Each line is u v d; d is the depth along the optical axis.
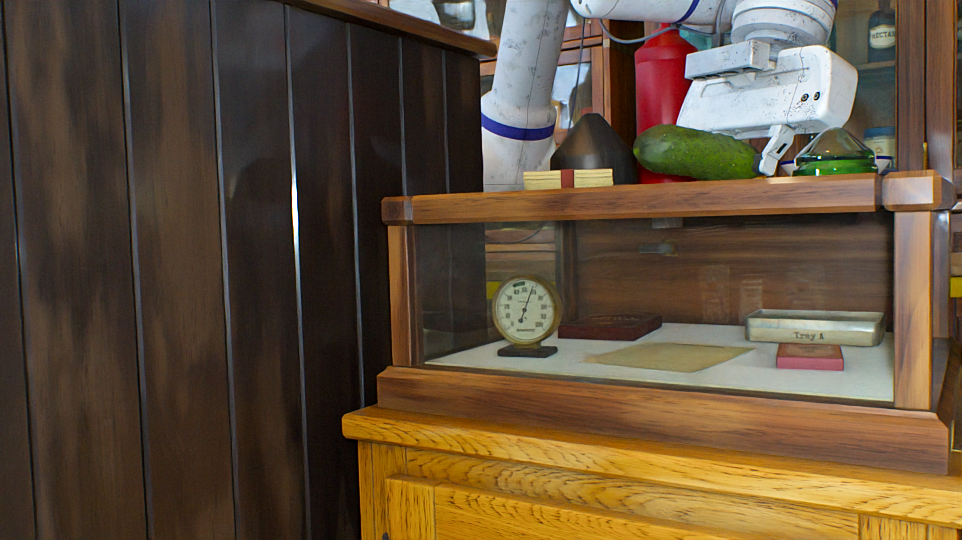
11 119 0.618
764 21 0.820
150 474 0.721
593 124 1.033
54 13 0.643
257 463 0.828
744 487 0.652
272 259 0.843
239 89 0.804
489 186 1.631
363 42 0.963
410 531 0.824
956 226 1.863
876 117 2.212
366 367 0.973
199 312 0.765
